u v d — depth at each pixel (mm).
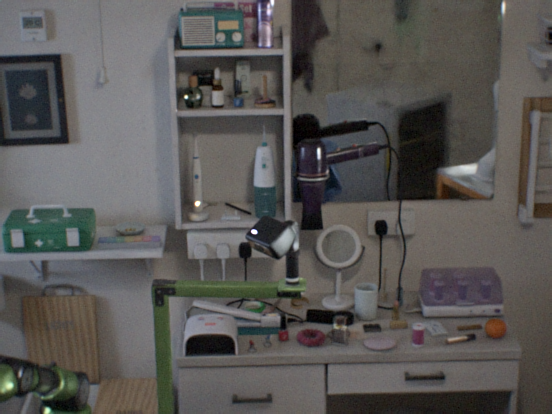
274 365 3146
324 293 3539
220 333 3102
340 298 3439
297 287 2391
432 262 3523
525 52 3318
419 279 3540
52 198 3422
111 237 3280
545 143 3409
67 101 3328
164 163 3397
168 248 3484
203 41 3092
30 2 3232
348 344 3186
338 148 3223
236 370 3148
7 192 3412
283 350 3154
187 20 3071
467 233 3495
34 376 2244
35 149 3372
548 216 3472
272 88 3323
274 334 3255
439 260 3522
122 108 3339
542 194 3461
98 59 3290
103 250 3249
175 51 3089
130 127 3358
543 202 3469
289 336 3241
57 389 2367
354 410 3682
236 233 3285
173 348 3593
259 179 3236
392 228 3445
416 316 3363
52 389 2356
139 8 3246
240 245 3267
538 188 3454
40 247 3229
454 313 3337
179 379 3152
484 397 3591
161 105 3339
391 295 3517
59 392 2369
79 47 3278
